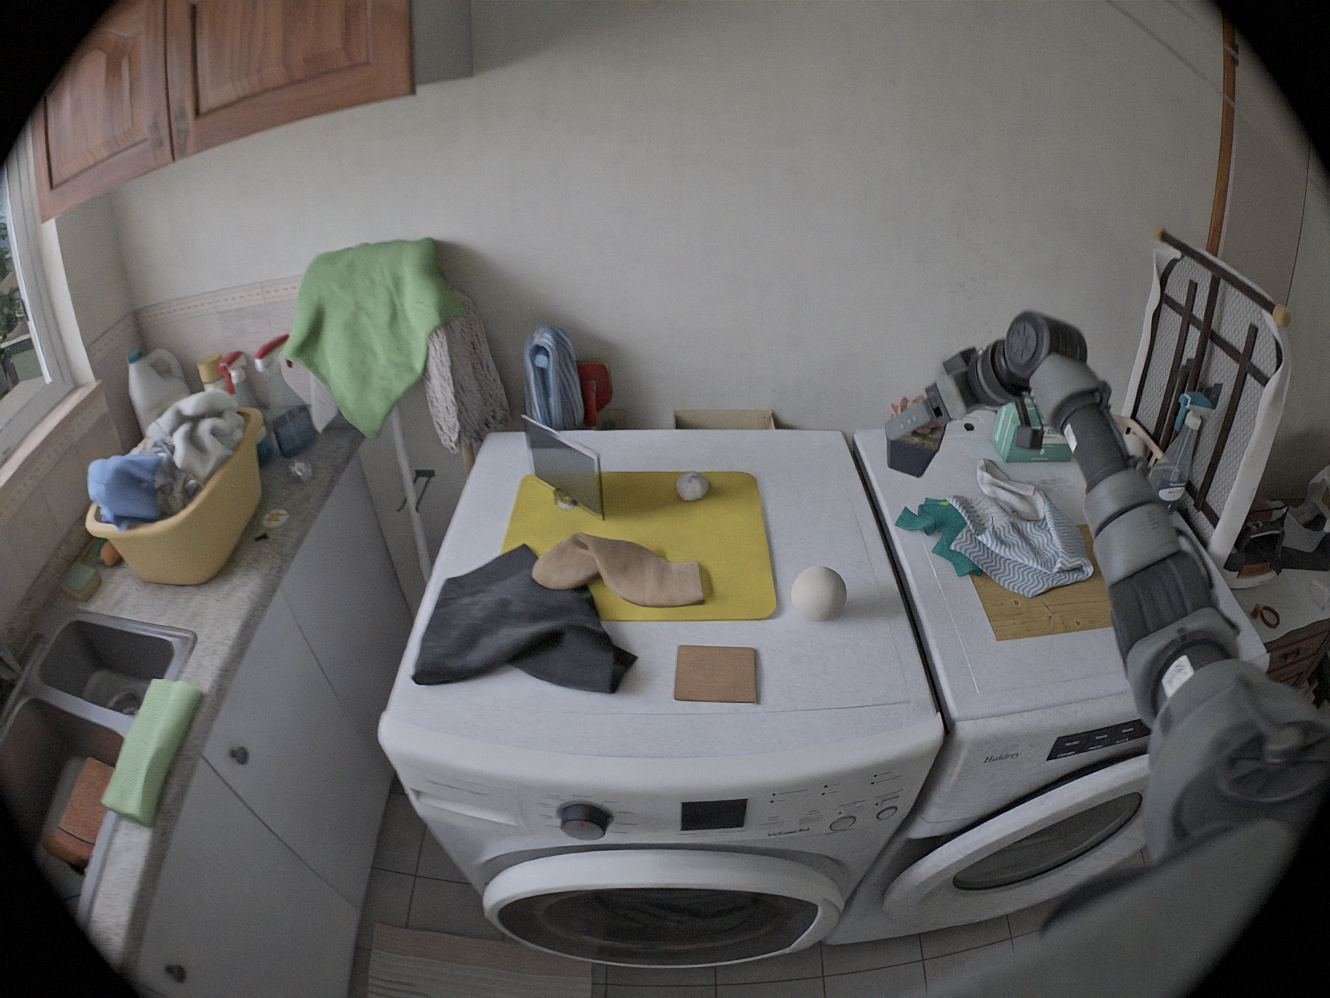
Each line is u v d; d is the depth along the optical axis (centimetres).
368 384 120.0
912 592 94.4
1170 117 93.7
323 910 104.5
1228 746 18.1
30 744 69.3
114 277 112.1
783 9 93.0
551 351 121.2
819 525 105.3
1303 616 102.7
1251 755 14.7
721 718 76.9
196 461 95.4
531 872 79.2
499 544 102.4
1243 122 86.0
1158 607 38.4
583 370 133.8
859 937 119.9
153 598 95.9
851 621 88.7
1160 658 32.8
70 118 65.2
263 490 123.0
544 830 76.4
